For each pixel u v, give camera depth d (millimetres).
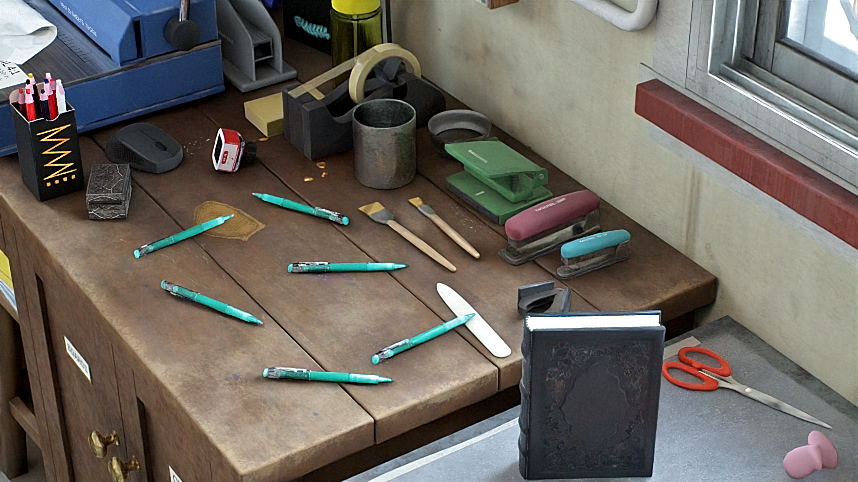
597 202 1857
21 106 1921
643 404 1525
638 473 1571
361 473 1588
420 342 1692
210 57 2116
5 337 2566
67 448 2192
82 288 1789
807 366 1723
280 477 1558
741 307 1788
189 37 2054
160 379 1651
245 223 1899
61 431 2173
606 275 1804
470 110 2055
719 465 1590
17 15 2166
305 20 2274
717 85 1701
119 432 1928
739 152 1660
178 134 2081
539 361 1494
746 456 1601
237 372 1659
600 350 1490
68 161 1937
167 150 2001
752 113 1667
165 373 1658
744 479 1572
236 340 1706
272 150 2045
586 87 1908
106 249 1854
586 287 1785
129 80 2063
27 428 2598
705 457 1600
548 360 1494
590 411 1526
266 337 1710
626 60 1827
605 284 1789
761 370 1718
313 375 1641
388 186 1959
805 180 1598
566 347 1487
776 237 1701
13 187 1972
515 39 2005
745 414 1656
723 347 1753
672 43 1744
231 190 1963
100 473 2095
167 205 1935
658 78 1781
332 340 1705
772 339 1759
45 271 1989
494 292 1778
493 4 1951
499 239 1868
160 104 2106
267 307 1756
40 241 1873
